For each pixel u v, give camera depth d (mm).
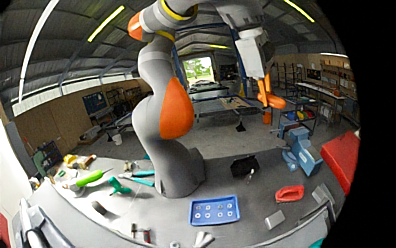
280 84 4939
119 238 63
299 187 163
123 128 3055
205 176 529
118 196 523
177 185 444
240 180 425
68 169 862
